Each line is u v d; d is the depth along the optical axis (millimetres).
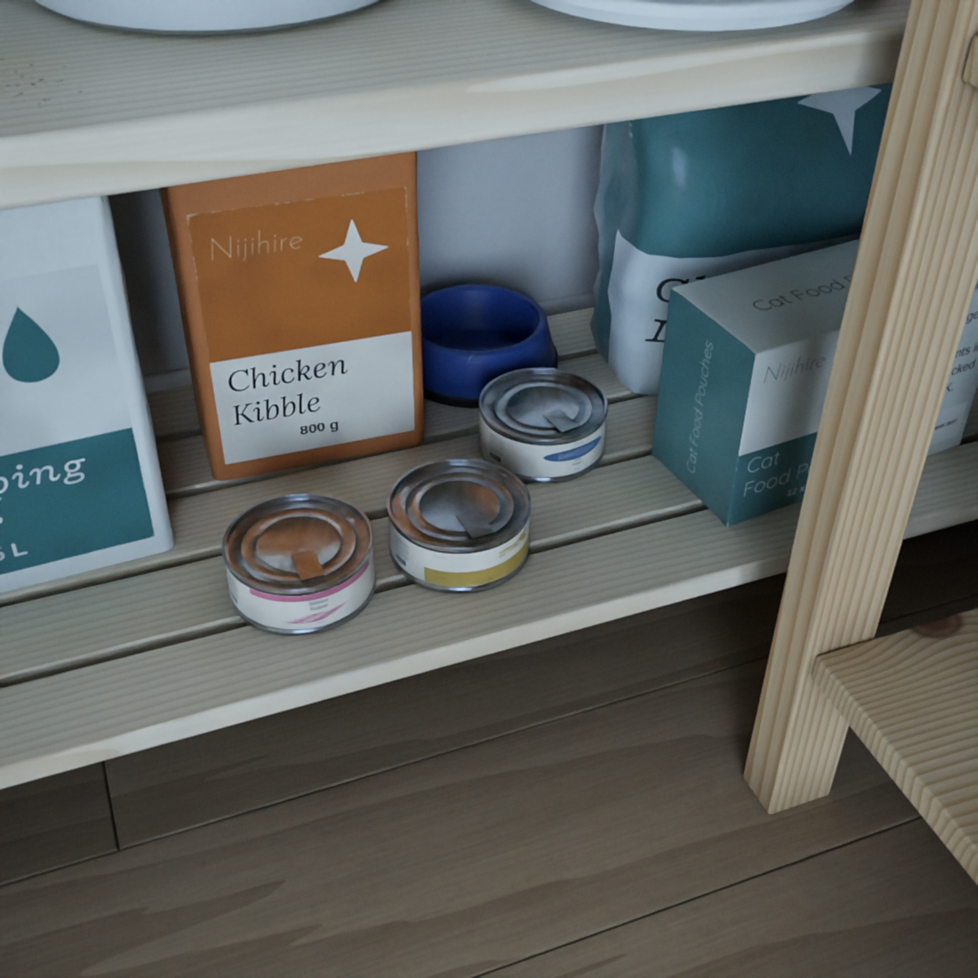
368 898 693
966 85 466
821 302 743
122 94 448
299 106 444
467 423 863
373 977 655
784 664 680
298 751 776
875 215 520
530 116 480
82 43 491
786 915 687
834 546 607
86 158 426
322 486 804
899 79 487
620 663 839
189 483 805
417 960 663
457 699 812
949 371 560
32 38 496
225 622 705
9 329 627
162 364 936
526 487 747
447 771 764
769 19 514
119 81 458
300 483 806
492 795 750
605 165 851
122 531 727
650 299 843
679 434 795
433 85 460
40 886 697
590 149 964
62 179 427
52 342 640
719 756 776
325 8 507
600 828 732
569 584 731
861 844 725
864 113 813
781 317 728
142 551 744
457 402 875
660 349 869
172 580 730
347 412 804
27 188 425
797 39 507
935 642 663
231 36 500
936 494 804
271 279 729
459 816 738
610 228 863
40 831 726
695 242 813
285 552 703
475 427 862
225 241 706
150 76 463
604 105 490
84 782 755
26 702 653
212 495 795
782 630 674
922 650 658
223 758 771
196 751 775
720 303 740
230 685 665
